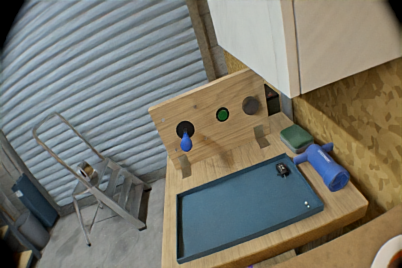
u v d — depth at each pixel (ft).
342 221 0.978
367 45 0.612
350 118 1.201
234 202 1.246
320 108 1.531
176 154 1.631
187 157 1.660
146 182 6.613
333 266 0.744
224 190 1.349
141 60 4.858
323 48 0.602
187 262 1.051
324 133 1.580
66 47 4.416
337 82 1.225
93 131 5.538
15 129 5.139
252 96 1.481
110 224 5.723
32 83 4.656
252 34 0.840
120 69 4.874
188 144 1.329
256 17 0.731
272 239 0.995
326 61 0.624
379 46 0.618
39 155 5.647
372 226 0.792
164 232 1.254
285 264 0.823
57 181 6.170
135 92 5.197
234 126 1.582
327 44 0.597
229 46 1.383
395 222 0.753
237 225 1.118
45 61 4.471
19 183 5.478
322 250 0.808
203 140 1.603
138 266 4.379
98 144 5.777
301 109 1.869
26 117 5.006
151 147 6.056
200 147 1.631
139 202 5.479
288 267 0.809
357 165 1.254
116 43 4.569
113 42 4.548
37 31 4.111
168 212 1.373
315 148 1.204
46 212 6.237
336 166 1.035
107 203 4.708
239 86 1.431
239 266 1.022
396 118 0.834
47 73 4.618
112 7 4.194
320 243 1.395
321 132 1.624
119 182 6.500
